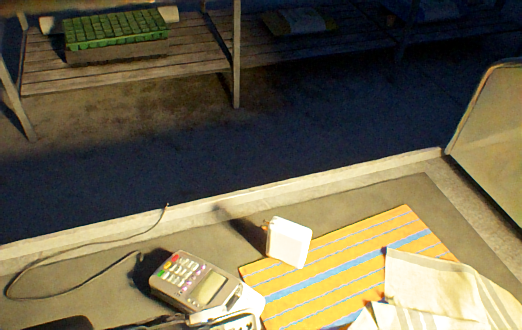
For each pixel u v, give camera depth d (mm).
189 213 842
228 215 856
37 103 2361
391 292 740
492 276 785
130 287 721
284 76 2737
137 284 726
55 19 2374
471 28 2860
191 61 2309
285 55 2424
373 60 2968
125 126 2263
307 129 2345
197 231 817
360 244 814
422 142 2326
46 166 2008
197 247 790
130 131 2235
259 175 2055
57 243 767
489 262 807
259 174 2060
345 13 2908
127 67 2222
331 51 2495
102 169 2017
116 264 748
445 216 886
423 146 2301
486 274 787
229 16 2755
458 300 723
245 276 746
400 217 871
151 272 745
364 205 894
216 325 289
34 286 712
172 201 1898
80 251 772
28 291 704
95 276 732
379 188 935
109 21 2251
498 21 2975
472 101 886
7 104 2337
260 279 744
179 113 2377
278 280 744
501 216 902
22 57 2267
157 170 2036
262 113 2427
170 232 816
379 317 696
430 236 839
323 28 2612
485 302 738
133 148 2140
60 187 1917
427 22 2838
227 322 316
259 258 781
